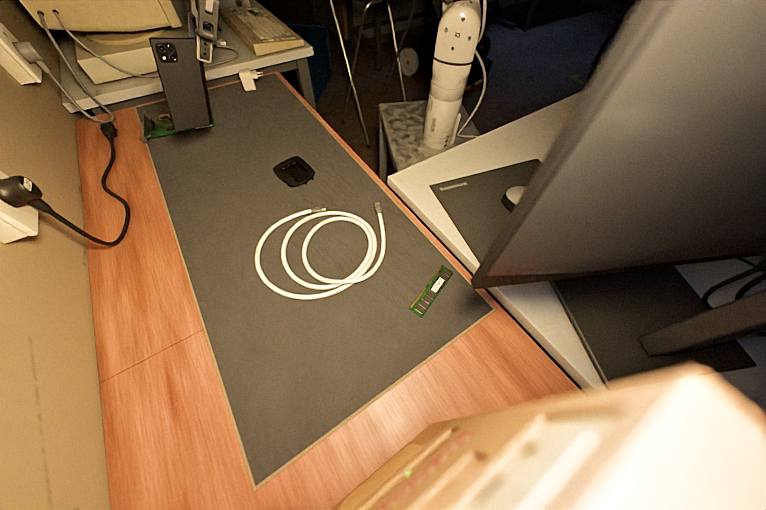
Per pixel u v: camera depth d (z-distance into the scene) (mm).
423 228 553
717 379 390
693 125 143
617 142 158
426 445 228
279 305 454
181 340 420
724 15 110
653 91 135
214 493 323
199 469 335
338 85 2291
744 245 243
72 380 354
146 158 652
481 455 116
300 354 411
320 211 560
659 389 65
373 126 1972
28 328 334
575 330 420
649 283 462
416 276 490
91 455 328
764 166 162
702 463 52
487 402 382
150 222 545
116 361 401
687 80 129
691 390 59
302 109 785
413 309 454
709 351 400
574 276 336
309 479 332
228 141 694
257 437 353
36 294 368
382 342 424
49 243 435
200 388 384
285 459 341
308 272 490
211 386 385
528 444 95
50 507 266
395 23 2746
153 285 469
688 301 445
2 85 526
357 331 433
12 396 283
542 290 462
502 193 584
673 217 201
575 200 196
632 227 210
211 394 380
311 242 526
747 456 53
